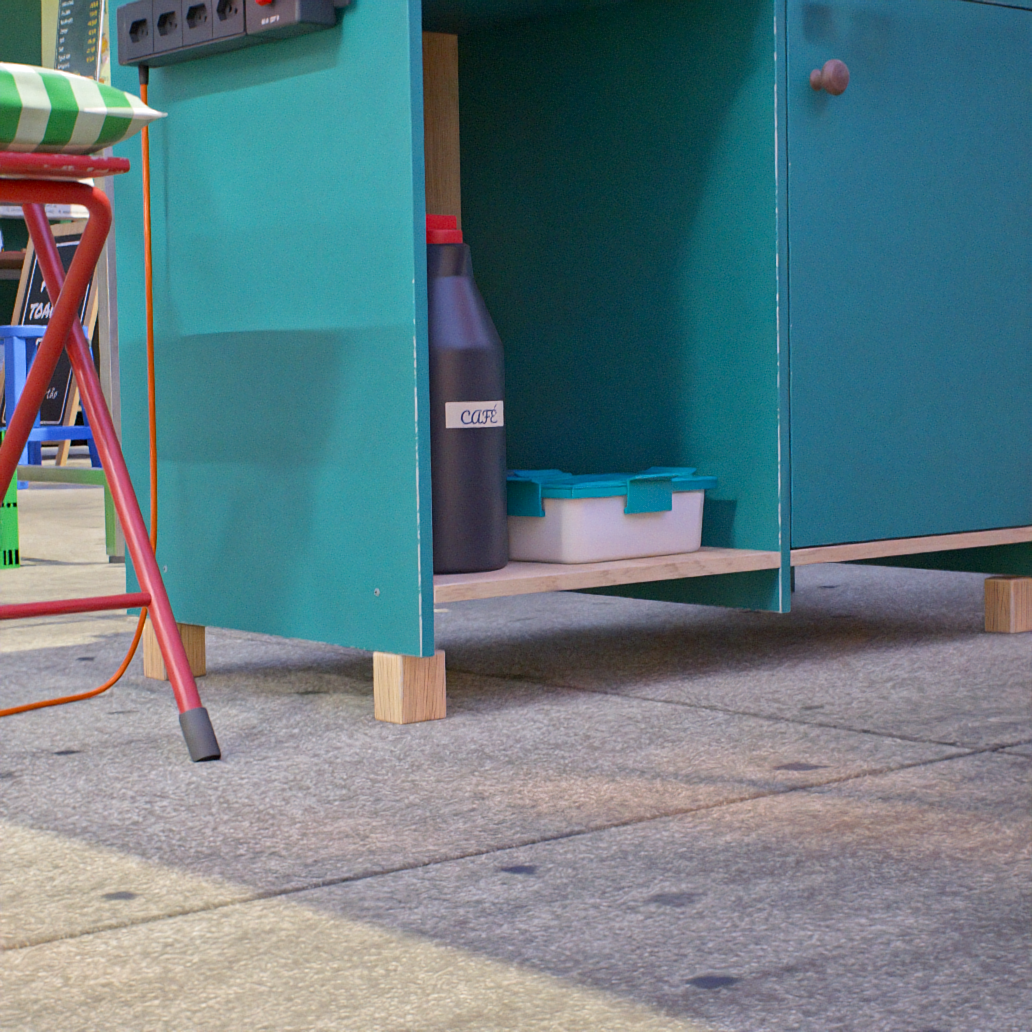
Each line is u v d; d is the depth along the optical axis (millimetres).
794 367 2091
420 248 1792
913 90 2188
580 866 1304
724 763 1635
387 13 1795
